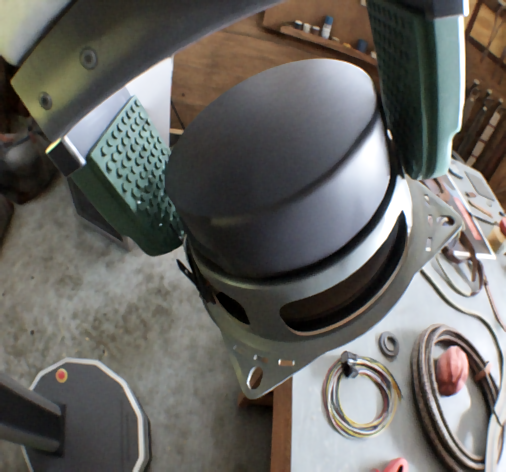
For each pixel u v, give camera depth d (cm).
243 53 182.5
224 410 112.6
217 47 180.1
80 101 5.3
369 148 6.1
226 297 11.2
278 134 7.4
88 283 133.0
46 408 62.4
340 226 6.6
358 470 29.3
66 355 107.5
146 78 107.7
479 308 51.6
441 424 34.3
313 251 6.8
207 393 115.7
